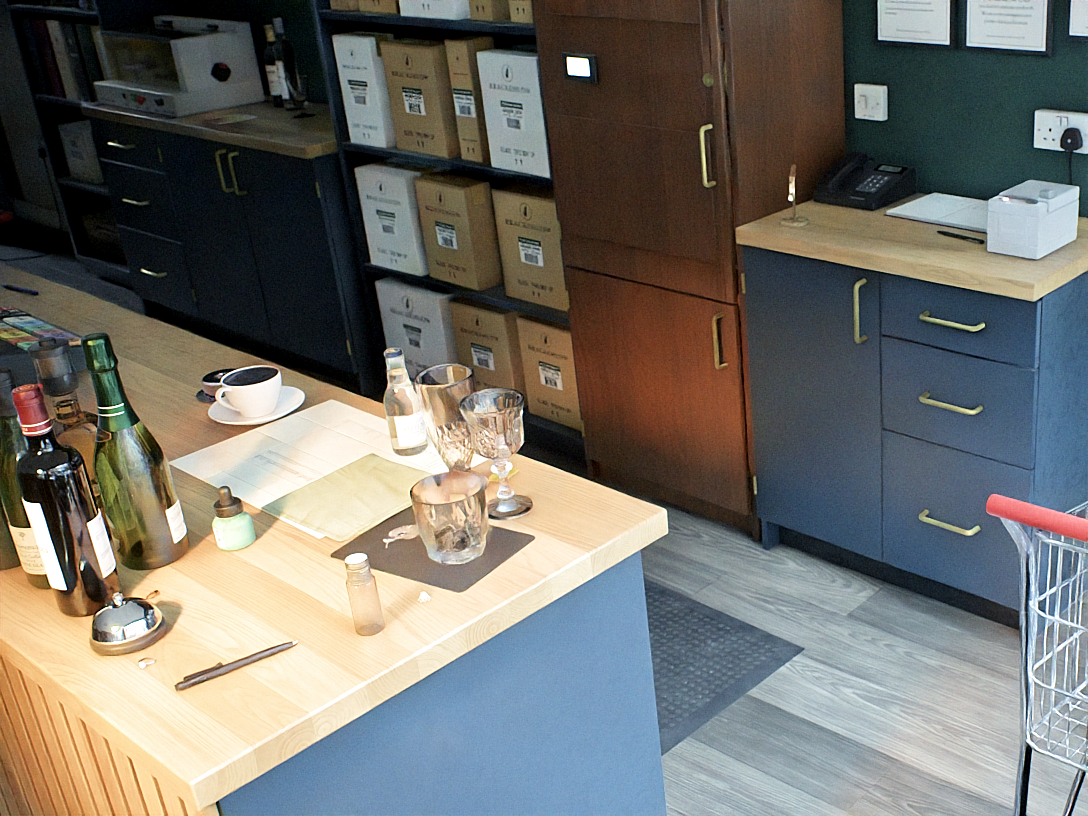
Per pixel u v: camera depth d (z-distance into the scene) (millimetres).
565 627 1725
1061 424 2889
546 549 1714
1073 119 2968
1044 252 2775
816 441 3204
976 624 3125
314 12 4050
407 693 1534
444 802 1623
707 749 2737
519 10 3516
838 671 2973
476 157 3860
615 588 1787
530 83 3550
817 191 3263
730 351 3314
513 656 1660
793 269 3052
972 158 3213
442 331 4259
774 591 3300
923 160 3307
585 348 3687
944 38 3131
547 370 4009
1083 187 3049
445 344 4277
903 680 2931
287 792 1430
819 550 3435
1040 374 2744
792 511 3348
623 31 3157
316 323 4571
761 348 3211
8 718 1753
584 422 3813
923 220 3071
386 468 1949
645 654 1873
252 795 1394
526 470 1934
